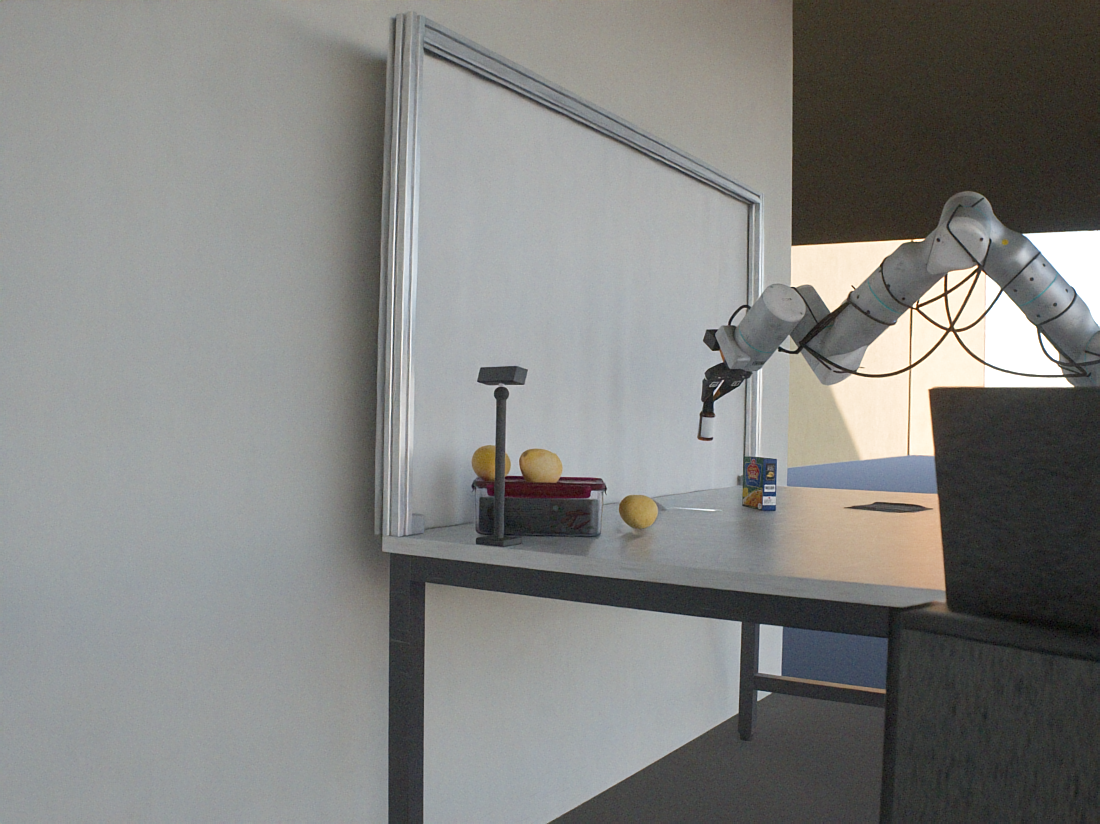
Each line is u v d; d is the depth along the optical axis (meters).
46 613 1.571
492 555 1.859
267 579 1.957
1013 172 7.587
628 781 3.141
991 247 2.028
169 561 1.769
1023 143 6.758
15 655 1.525
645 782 3.134
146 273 1.718
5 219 1.500
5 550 1.512
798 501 2.945
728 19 3.689
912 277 2.044
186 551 1.799
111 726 1.669
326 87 2.055
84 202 1.613
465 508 2.253
